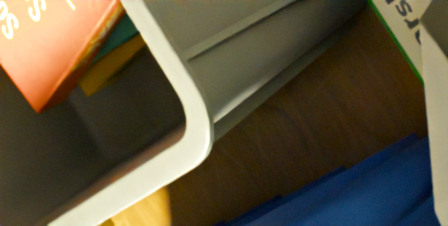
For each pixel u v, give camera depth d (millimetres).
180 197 903
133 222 952
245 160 842
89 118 931
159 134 880
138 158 748
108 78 861
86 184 902
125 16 779
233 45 618
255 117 820
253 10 637
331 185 671
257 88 640
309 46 671
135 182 634
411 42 626
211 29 614
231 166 854
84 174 913
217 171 865
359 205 639
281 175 824
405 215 648
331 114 775
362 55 741
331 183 672
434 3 90
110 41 798
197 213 897
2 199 876
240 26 615
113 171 831
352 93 757
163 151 611
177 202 907
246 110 651
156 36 582
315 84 775
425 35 89
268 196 840
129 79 885
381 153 701
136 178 632
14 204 880
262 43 632
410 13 620
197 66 598
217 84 603
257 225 633
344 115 768
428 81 91
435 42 86
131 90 888
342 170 767
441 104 88
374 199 647
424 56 91
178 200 905
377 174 670
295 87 787
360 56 743
